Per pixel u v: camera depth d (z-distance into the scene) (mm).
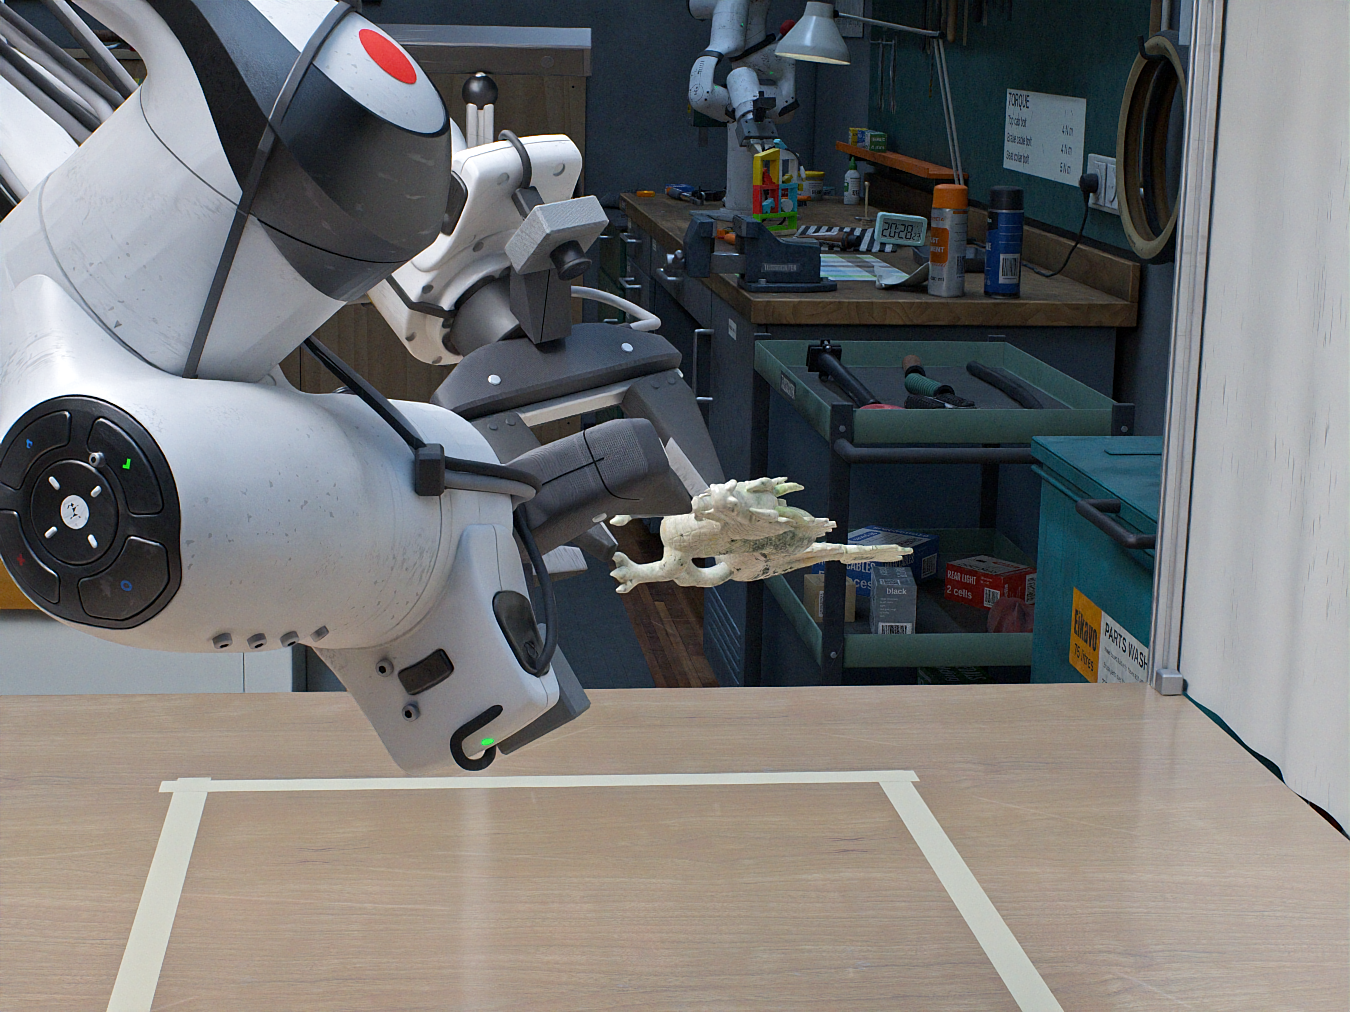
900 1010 1288
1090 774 1703
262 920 1394
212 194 699
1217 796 1660
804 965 1347
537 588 5615
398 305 1090
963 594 3658
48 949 1343
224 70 688
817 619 3525
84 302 721
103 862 1482
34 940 1355
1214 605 1859
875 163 6314
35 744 1714
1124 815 1616
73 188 724
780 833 1565
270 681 2145
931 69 5576
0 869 1465
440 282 1081
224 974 1315
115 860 1486
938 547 3827
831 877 1487
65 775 1647
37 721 1769
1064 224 4543
